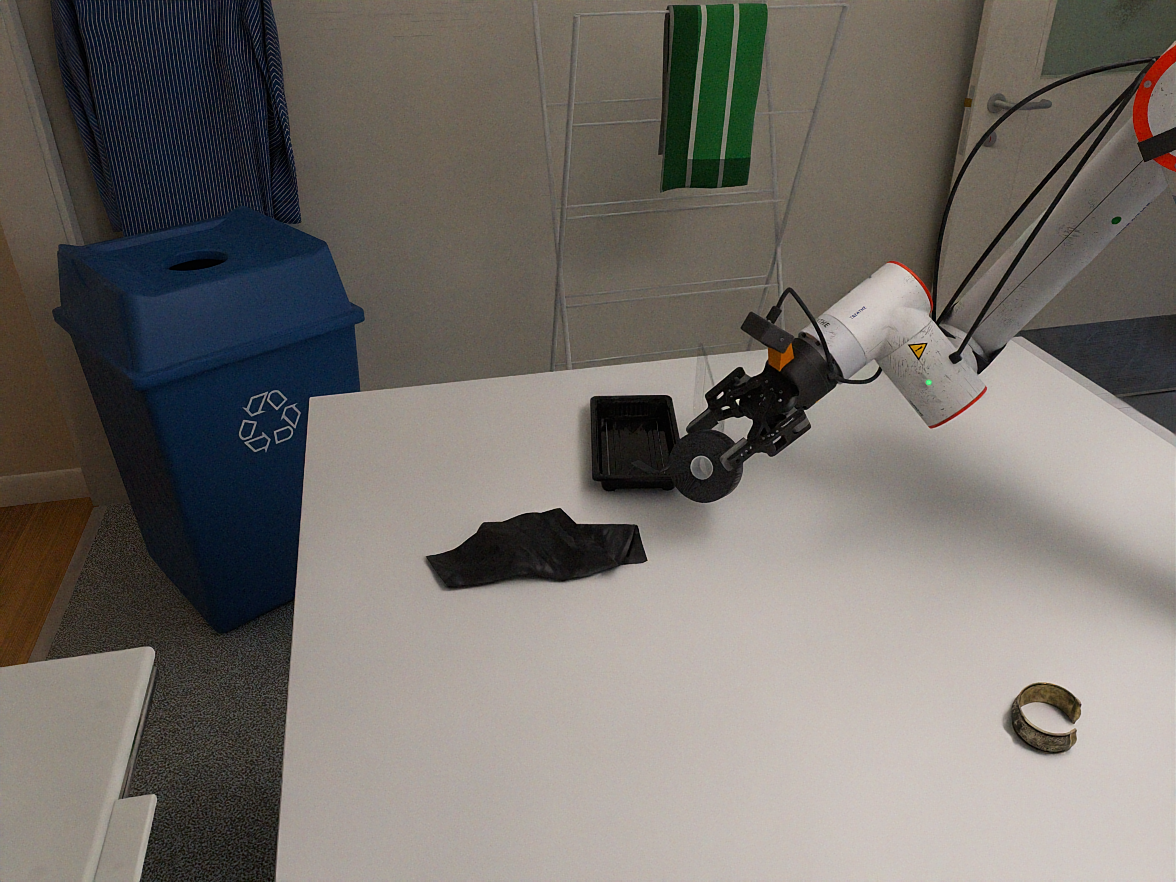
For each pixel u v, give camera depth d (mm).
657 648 979
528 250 2657
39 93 2187
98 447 2591
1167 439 1348
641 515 1192
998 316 1095
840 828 786
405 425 1406
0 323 2452
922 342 1065
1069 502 1205
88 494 2720
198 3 2126
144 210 2314
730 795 816
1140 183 960
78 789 680
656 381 1525
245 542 2126
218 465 2001
